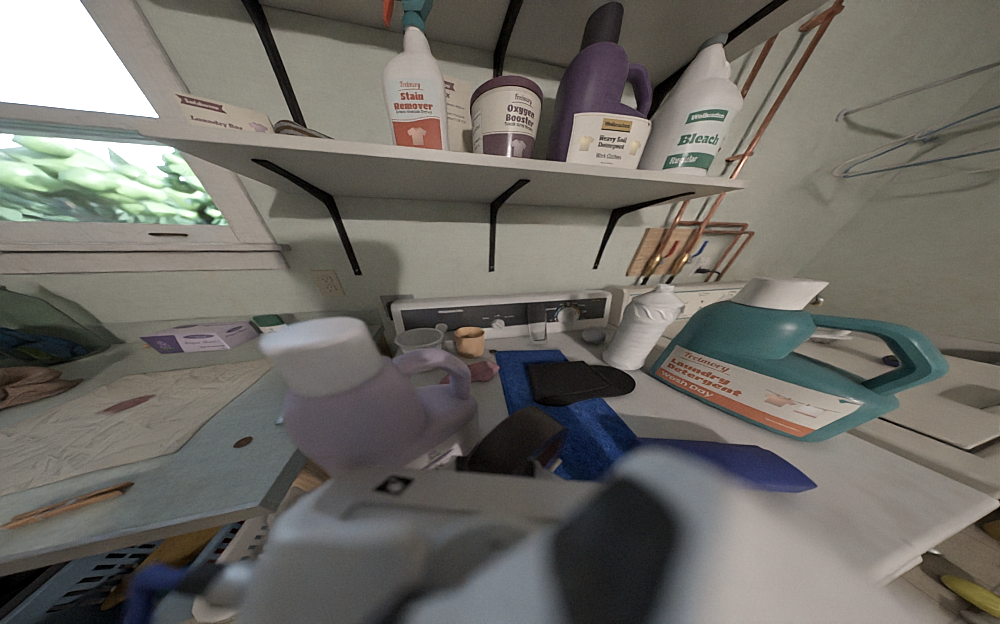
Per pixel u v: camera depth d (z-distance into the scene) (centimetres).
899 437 28.4
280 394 37.3
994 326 73.0
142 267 49.4
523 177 37.8
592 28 32.6
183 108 26.2
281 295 61.3
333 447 11.5
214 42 35.0
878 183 86.1
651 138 45.7
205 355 51.3
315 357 9.7
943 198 77.6
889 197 86.6
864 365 45.5
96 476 23.8
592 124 36.9
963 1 54.8
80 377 42.5
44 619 45.6
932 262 80.8
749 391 29.2
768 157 68.8
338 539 6.7
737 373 29.8
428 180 39.3
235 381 40.9
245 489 22.5
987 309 73.6
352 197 51.3
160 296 54.9
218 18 33.8
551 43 40.4
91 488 22.6
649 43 40.4
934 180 78.6
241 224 48.5
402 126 32.4
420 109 31.2
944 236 78.3
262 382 40.7
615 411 33.1
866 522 19.6
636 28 37.7
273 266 55.2
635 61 44.3
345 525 7.2
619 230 72.9
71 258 45.8
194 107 26.5
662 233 75.5
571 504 9.9
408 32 27.6
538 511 9.3
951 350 73.9
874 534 18.8
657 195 50.6
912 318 85.6
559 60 44.0
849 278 97.4
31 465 25.0
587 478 23.1
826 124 66.4
